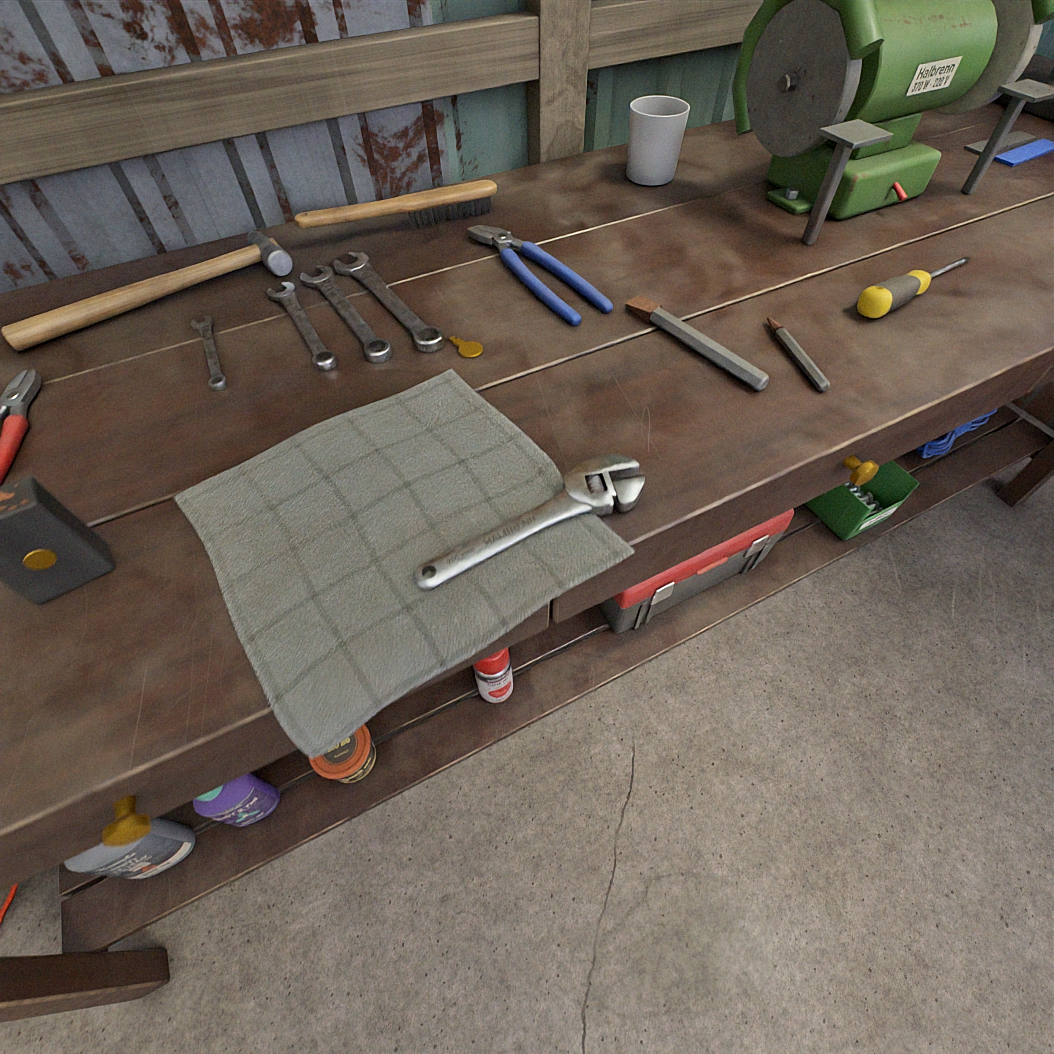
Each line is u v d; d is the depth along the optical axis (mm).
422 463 492
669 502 464
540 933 983
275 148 745
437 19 715
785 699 1224
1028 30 659
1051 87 686
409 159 831
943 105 721
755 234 726
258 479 483
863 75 625
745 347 586
